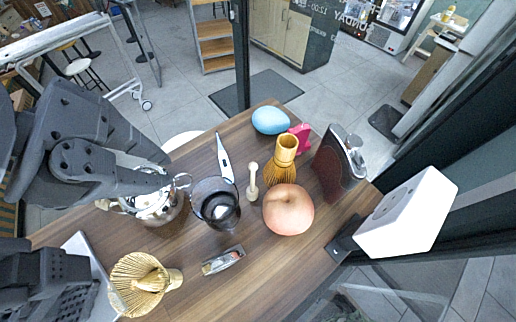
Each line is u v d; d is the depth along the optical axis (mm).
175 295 231
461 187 238
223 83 2032
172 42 2734
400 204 144
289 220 228
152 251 265
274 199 251
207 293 234
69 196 76
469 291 872
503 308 795
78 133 74
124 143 121
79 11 3091
